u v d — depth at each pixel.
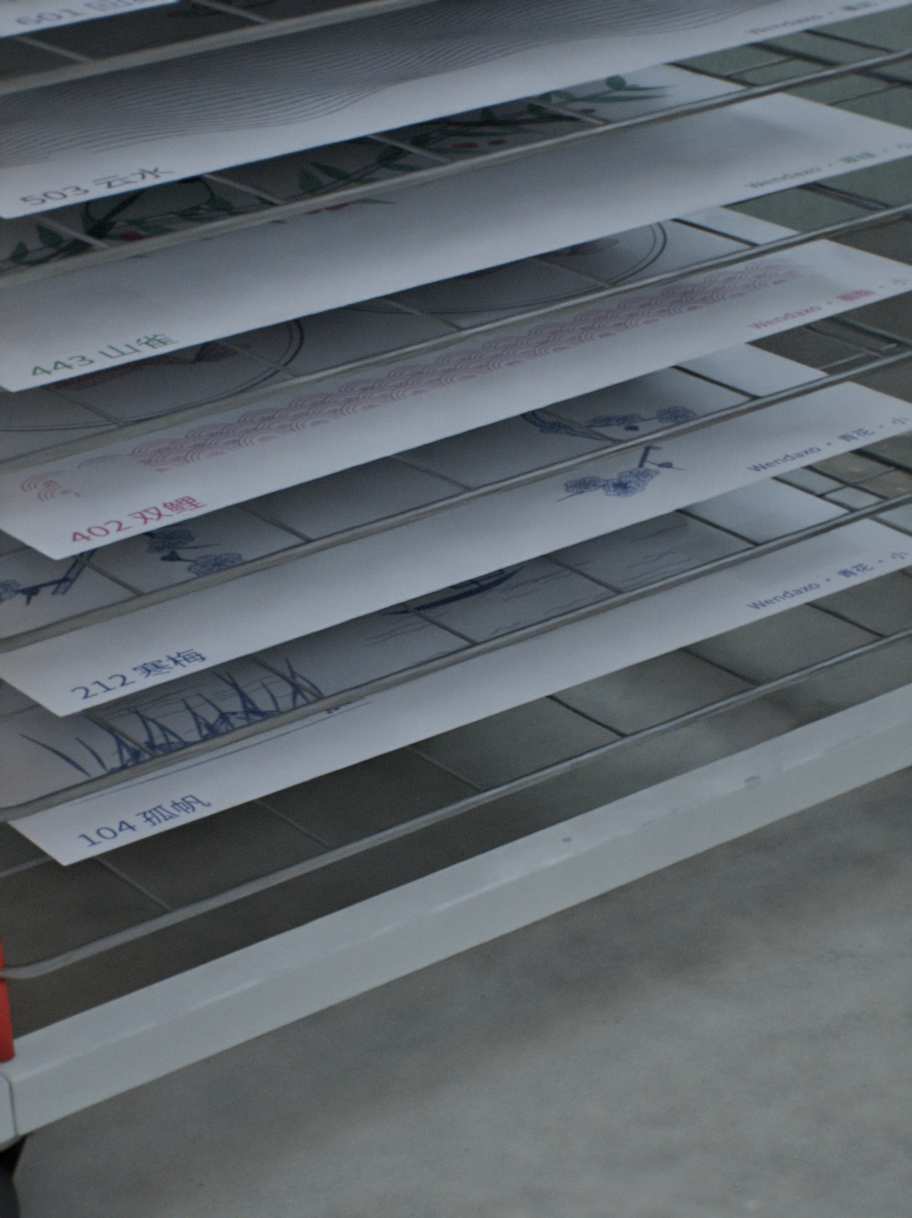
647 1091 1.551
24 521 1.407
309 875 1.768
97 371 1.587
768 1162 1.491
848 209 2.411
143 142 1.404
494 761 1.888
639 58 1.502
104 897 1.756
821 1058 1.572
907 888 1.725
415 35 1.564
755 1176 1.481
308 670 1.613
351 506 1.611
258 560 1.357
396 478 1.644
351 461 1.457
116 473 1.456
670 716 1.933
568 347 1.589
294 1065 1.588
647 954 1.672
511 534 1.568
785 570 1.702
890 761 1.637
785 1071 1.562
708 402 1.726
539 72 1.487
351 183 1.603
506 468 1.650
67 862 1.434
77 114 1.453
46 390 1.564
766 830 1.793
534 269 1.707
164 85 1.495
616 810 1.554
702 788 1.572
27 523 1.405
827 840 1.779
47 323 1.418
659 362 1.562
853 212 2.415
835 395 1.727
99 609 1.316
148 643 1.466
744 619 1.646
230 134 1.410
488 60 1.512
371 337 1.617
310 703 1.402
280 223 1.544
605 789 1.848
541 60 1.507
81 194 1.332
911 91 2.412
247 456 1.469
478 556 1.544
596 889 1.534
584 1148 1.508
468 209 1.552
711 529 1.759
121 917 1.734
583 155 1.630
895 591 2.090
